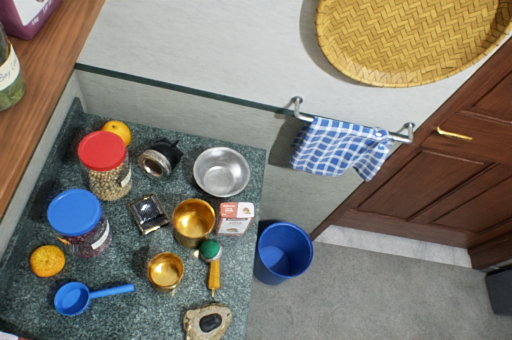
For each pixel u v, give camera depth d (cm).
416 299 201.5
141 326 90.7
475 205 175.2
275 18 84.1
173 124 123.1
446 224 196.4
